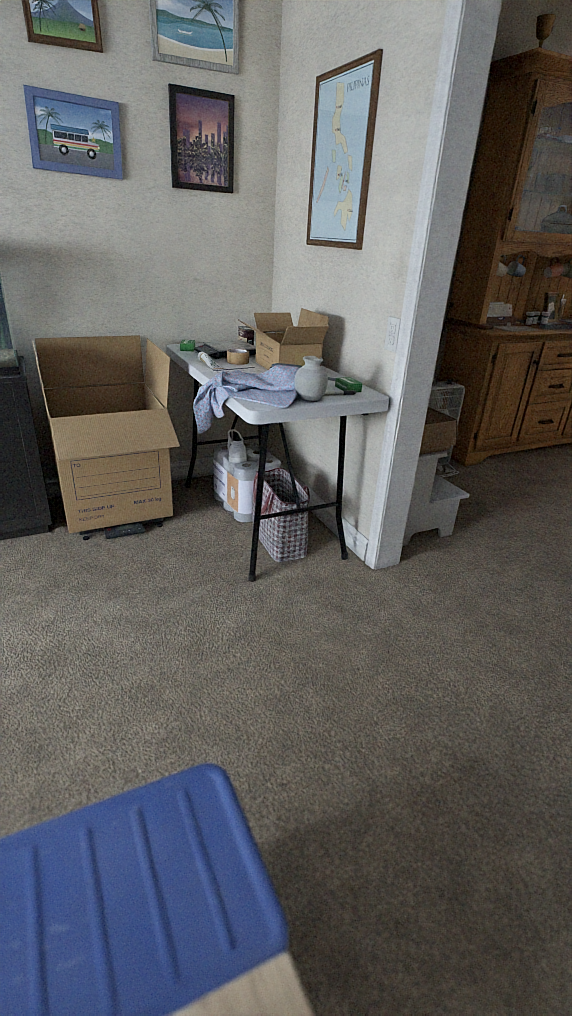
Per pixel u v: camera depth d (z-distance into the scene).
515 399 3.206
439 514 2.413
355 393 1.905
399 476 2.040
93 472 2.197
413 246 1.677
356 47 1.792
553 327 3.173
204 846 0.914
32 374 2.376
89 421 2.061
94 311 2.371
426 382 1.888
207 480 2.924
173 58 2.073
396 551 2.230
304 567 2.212
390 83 1.673
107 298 2.370
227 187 2.361
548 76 2.495
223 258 2.510
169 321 2.531
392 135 1.703
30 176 2.060
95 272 2.304
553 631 1.926
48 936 0.788
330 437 2.388
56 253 2.210
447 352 3.275
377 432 2.049
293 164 2.292
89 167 2.112
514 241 2.835
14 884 0.847
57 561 2.159
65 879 0.857
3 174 2.022
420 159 1.609
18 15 1.848
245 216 2.468
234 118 2.272
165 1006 0.721
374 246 1.879
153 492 2.358
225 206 2.412
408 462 2.027
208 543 2.341
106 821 0.943
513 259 3.205
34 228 2.139
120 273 2.348
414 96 1.589
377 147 1.778
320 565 2.231
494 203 2.761
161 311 2.495
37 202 2.106
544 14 2.454
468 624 1.936
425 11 1.498
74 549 2.244
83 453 1.963
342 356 2.187
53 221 2.156
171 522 2.490
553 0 2.644
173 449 2.837
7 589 1.981
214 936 0.798
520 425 3.353
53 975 0.748
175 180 2.261
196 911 0.826
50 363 2.345
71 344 2.353
